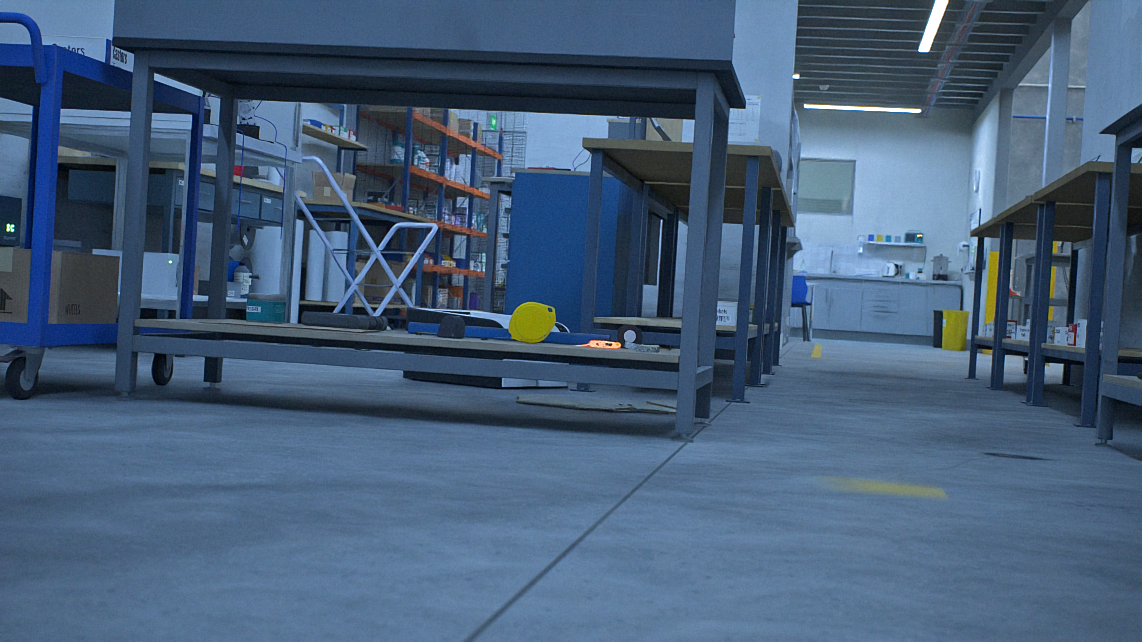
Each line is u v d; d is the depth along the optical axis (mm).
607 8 3758
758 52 10411
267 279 10834
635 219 6947
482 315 5587
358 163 13579
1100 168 5367
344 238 11327
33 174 4720
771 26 10397
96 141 7121
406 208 13476
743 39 10425
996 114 19280
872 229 22882
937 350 19554
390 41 3839
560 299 7373
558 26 3776
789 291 16713
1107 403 4519
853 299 22372
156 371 4556
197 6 3914
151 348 3976
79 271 4153
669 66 3736
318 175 12275
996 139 19100
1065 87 14481
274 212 9610
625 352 3796
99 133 6340
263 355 3932
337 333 3905
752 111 10416
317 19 3867
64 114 6345
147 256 6907
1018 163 22569
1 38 6386
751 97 10417
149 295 6343
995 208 18950
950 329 20194
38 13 6361
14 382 3763
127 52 4421
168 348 3970
